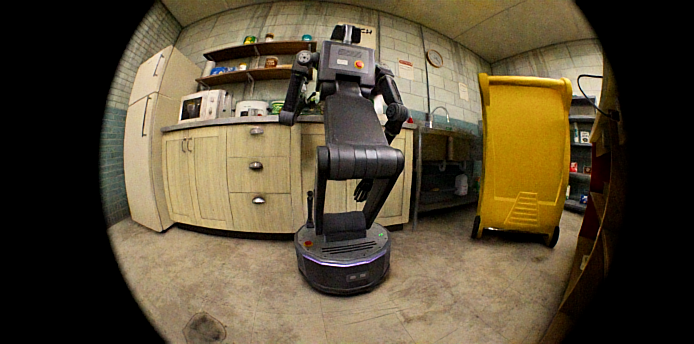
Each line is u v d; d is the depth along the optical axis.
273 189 0.992
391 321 0.477
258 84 1.379
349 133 0.551
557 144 0.609
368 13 1.640
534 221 0.720
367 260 0.614
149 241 0.350
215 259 0.651
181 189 0.737
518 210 0.827
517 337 0.165
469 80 2.238
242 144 0.902
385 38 1.745
